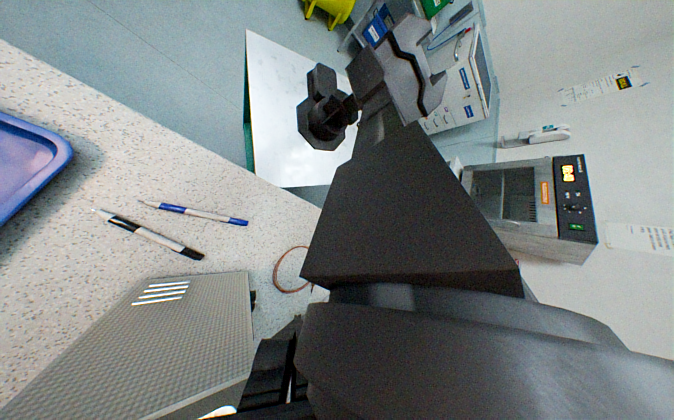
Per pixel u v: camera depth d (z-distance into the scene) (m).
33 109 0.156
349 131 0.617
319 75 0.475
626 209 0.761
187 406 0.091
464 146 1.600
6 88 0.147
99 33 0.678
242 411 0.066
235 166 0.265
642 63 0.973
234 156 0.985
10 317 0.146
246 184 0.275
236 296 0.197
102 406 0.085
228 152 0.966
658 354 0.560
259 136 0.415
